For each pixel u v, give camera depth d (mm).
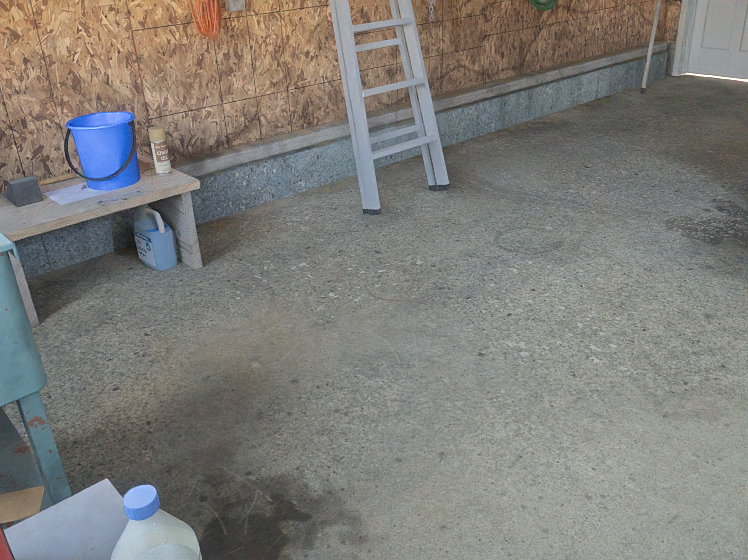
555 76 5223
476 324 2534
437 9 4337
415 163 4299
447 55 4519
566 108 5381
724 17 5946
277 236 3362
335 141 3984
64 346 2531
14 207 2717
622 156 4234
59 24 2942
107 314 2735
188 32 3328
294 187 3885
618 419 2016
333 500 1782
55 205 2715
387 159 4289
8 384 1149
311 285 2877
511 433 1983
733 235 3124
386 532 1679
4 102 2896
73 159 3156
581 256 3003
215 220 3592
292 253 3175
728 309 2543
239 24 3490
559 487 1785
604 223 3316
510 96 4884
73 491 1854
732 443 1900
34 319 2659
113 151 2790
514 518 1699
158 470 1913
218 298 2813
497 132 4851
